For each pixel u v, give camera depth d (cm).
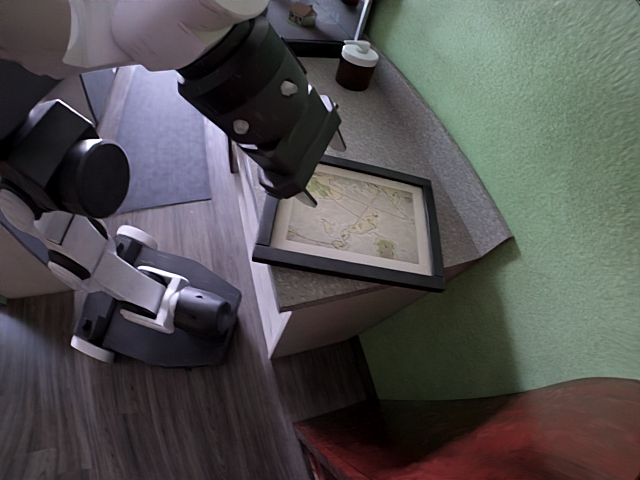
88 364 99.8
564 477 14.9
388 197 50.9
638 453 15.1
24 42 7.4
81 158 29.3
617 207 22.5
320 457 57.3
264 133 21.9
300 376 116.1
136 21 12.3
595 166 24.7
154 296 91.2
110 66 15.4
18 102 20.4
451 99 51.0
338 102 64.7
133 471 80.9
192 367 104.2
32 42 7.5
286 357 119.1
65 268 57.5
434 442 38.7
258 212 46.1
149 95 186.6
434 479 25.1
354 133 59.8
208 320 88.3
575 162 28.2
